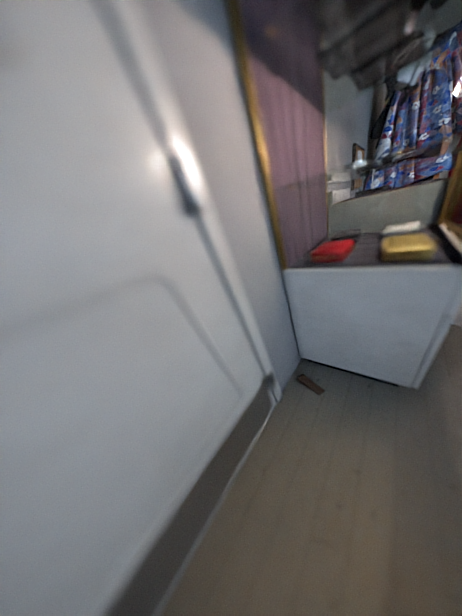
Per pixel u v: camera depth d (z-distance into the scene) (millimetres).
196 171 338
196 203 335
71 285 232
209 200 371
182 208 336
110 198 251
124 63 242
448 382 763
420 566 416
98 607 317
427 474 542
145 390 329
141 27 244
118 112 245
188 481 450
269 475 617
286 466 629
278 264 669
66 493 258
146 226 292
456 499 490
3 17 167
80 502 273
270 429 747
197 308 397
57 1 192
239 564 471
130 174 265
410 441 618
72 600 283
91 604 303
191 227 357
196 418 442
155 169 291
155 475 372
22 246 197
